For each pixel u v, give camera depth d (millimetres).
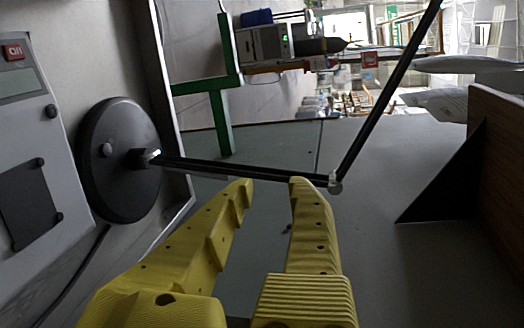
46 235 225
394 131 762
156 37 435
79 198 266
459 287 275
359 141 317
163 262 85
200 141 932
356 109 12734
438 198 373
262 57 3272
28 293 242
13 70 206
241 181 122
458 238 345
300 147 746
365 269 330
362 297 293
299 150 727
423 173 522
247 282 341
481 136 332
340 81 17667
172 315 55
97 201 333
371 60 3432
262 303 57
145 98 461
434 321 246
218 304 60
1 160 189
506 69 584
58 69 295
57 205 240
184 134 1051
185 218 500
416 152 615
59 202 242
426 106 553
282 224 444
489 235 324
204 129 1063
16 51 210
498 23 9189
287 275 65
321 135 812
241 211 119
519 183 255
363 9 16265
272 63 4413
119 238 386
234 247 408
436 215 382
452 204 372
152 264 85
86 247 327
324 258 80
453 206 373
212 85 703
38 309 250
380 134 754
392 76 302
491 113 307
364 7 15954
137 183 402
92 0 339
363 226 408
